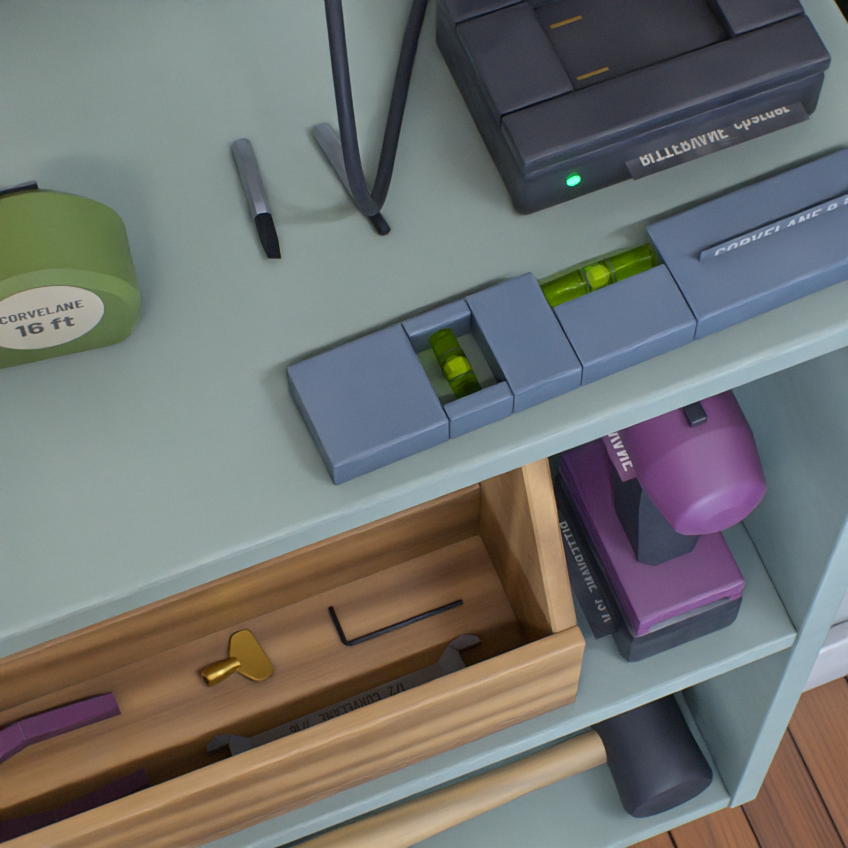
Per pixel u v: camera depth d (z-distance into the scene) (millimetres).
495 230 862
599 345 823
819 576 1121
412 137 879
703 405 1018
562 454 1165
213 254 858
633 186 869
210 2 905
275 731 1152
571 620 1097
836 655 1724
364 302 849
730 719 1384
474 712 1123
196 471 821
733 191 868
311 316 847
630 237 860
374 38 897
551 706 1163
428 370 838
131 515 815
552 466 1227
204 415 831
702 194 868
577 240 860
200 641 1177
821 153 875
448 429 817
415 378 818
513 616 1181
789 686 1262
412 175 872
